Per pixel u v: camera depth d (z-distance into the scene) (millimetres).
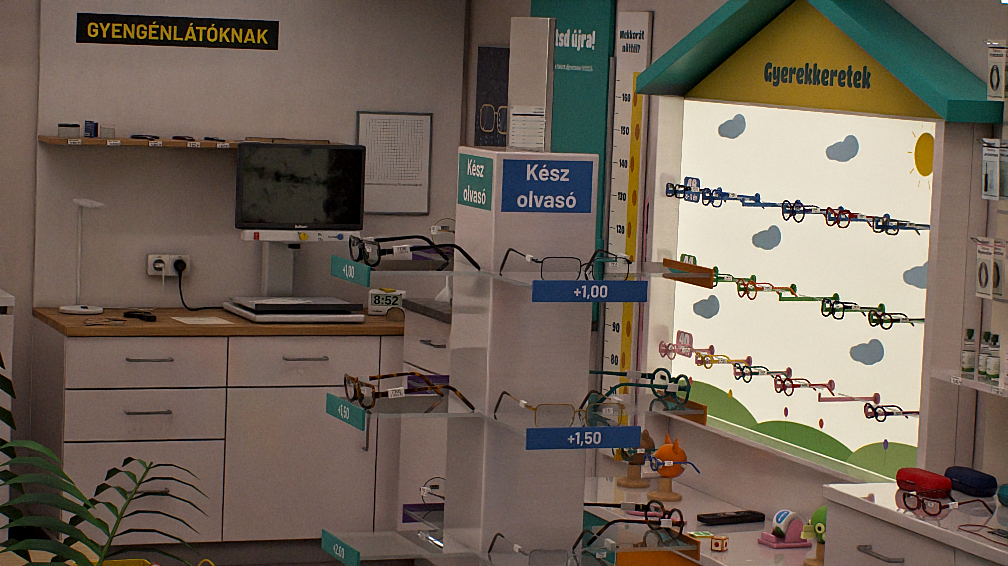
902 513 5498
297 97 8954
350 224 8712
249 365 8438
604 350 8000
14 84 8621
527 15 8661
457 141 9182
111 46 8703
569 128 8262
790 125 6790
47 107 8646
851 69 6507
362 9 9006
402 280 9161
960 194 5953
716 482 7193
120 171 8757
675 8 7577
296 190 8631
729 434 6939
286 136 8954
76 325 8248
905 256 6235
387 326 8584
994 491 5741
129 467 8328
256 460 8479
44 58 8626
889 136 6308
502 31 8875
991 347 5746
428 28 9100
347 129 9031
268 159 8586
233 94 8871
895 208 6280
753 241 6985
